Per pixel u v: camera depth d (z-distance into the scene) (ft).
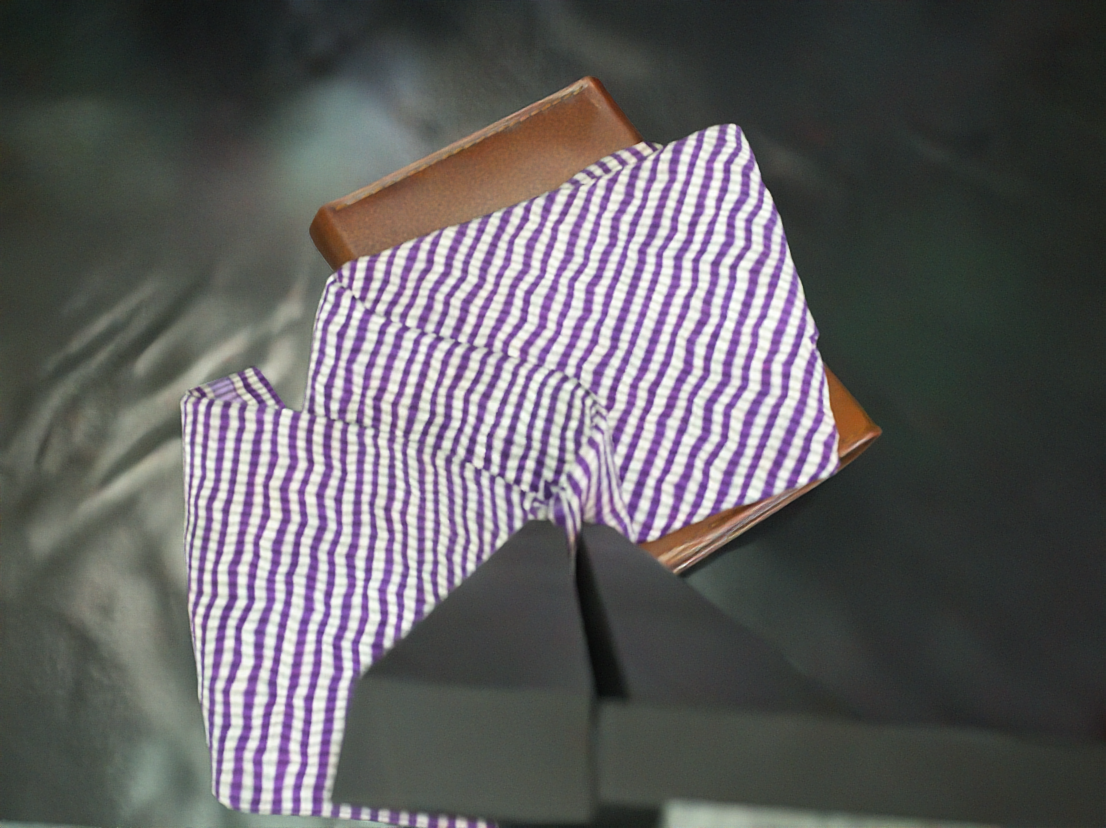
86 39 0.932
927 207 0.872
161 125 0.894
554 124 0.779
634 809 0.189
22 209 0.856
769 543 0.748
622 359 0.670
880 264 0.848
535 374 0.614
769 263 0.677
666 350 0.670
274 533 0.678
